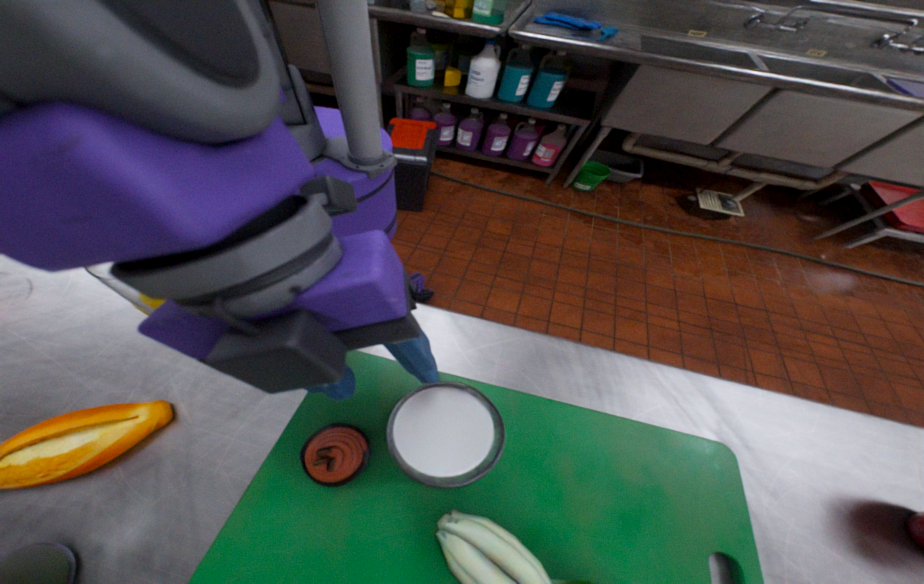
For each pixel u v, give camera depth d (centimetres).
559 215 190.1
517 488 30.4
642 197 208.7
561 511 29.5
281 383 10.8
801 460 35.2
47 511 27.5
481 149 203.8
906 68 150.5
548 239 176.1
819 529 31.3
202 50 5.7
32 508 27.6
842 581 28.9
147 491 28.9
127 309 39.9
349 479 26.9
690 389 39.3
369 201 52.7
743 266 175.3
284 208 9.5
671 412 37.4
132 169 5.5
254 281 9.0
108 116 5.2
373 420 33.1
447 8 152.2
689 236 187.7
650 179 223.3
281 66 35.0
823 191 221.1
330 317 11.2
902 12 137.1
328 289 10.1
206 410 33.5
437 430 21.9
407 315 12.0
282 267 9.3
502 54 162.8
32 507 27.6
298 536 26.9
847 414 39.0
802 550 30.1
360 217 54.5
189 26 5.5
